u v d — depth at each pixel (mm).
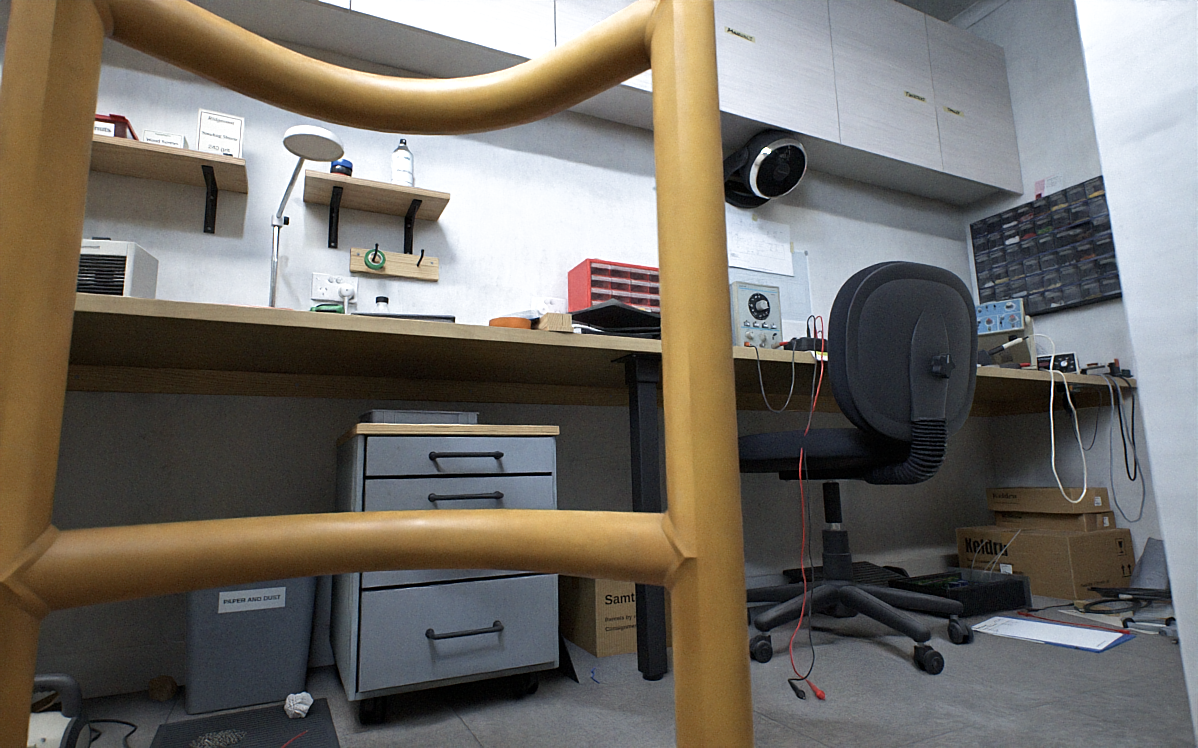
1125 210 633
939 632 1754
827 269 2562
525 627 1261
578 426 1981
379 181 1658
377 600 1153
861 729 1113
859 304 1443
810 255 2533
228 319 1100
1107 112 652
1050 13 2706
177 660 1446
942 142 2566
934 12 3009
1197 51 589
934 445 1472
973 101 2707
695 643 650
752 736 651
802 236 2531
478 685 1395
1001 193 2855
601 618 1605
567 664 1417
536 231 2024
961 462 2729
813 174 2614
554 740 1096
